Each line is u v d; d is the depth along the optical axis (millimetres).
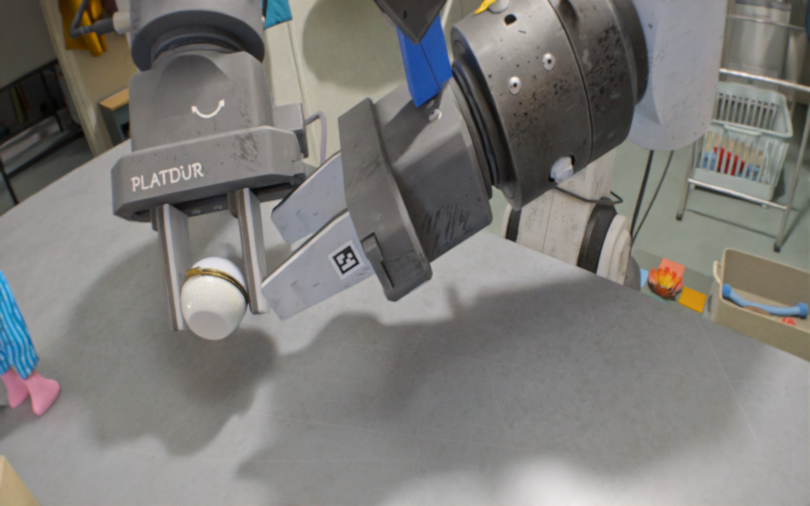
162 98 244
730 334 255
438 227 211
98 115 2787
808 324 1254
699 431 215
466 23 211
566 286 309
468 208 210
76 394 297
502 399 250
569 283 311
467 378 264
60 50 2499
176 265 251
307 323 320
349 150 226
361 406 260
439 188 202
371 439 243
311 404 267
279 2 1532
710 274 1502
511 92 193
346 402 264
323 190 267
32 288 416
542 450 224
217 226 446
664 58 205
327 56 2083
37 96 4667
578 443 223
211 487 234
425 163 196
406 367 277
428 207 205
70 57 2548
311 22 1967
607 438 223
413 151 198
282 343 309
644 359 254
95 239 471
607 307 289
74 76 2595
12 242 509
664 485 199
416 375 271
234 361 302
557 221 636
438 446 234
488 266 338
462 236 218
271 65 1857
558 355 267
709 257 1566
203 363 305
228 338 320
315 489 226
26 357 272
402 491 219
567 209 625
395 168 198
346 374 280
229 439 255
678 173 2013
